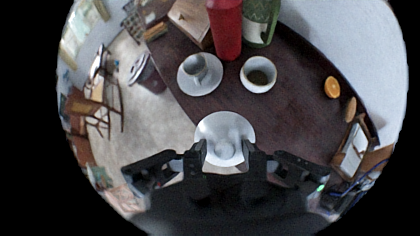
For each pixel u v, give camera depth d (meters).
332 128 0.250
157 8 0.799
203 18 0.335
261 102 0.304
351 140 0.186
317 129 0.257
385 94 0.110
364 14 0.106
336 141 0.227
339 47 0.253
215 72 0.334
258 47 0.376
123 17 1.821
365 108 0.208
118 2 1.379
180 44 0.404
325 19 0.239
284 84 0.323
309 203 0.137
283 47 0.380
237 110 0.298
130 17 1.143
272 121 0.281
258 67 0.329
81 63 1.044
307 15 0.284
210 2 0.197
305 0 0.250
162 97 1.218
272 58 0.361
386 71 0.095
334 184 0.147
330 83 0.282
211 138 0.130
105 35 1.588
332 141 0.231
